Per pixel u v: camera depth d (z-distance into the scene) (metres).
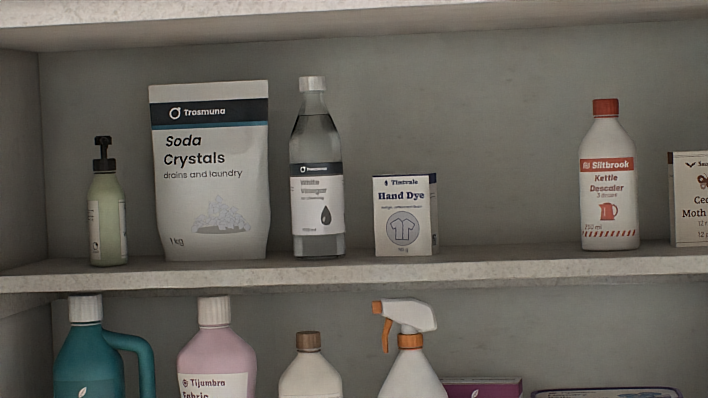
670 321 2.222
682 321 2.220
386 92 2.263
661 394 2.085
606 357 2.237
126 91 2.316
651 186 2.217
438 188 2.259
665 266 1.948
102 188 2.132
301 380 2.100
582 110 2.226
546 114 2.233
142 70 2.311
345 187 2.278
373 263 2.015
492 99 2.242
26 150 2.266
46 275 2.060
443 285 2.243
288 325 2.299
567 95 2.228
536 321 2.248
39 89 2.328
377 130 2.267
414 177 2.100
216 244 2.164
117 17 1.574
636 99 2.215
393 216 2.110
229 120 2.165
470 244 2.256
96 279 2.050
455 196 2.256
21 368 2.216
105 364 2.151
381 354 2.282
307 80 2.090
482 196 2.251
